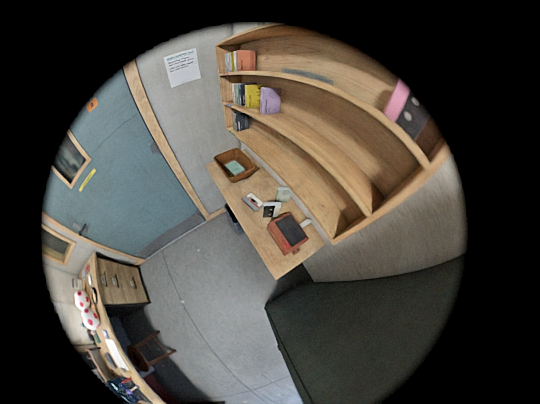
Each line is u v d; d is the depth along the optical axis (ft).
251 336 3.514
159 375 2.354
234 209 2.128
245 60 0.554
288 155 1.609
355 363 0.371
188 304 3.837
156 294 3.871
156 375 2.307
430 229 0.347
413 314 0.281
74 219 0.922
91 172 0.864
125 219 2.342
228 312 3.803
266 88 0.764
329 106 0.642
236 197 2.206
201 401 1.985
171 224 3.789
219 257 4.420
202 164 2.689
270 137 1.670
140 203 2.383
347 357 0.477
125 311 2.829
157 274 4.141
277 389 2.531
